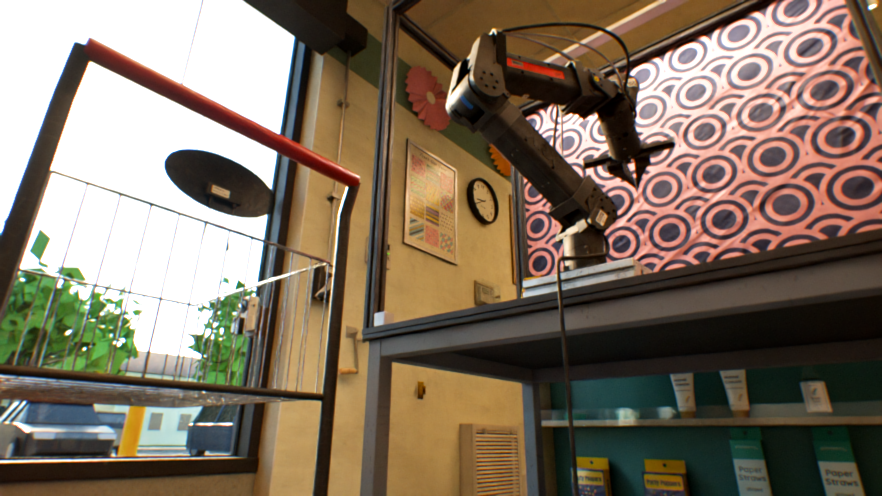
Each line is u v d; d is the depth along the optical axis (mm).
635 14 1310
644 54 1392
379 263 1012
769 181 1114
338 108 2364
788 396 1202
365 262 2261
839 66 1087
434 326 851
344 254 836
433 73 3101
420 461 2247
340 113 2367
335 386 761
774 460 1184
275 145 755
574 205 761
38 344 512
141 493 1474
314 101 2290
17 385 584
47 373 501
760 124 1161
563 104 888
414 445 2241
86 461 1383
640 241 1273
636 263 678
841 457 1068
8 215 506
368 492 856
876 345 884
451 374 2559
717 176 1192
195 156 1897
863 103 1038
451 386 2537
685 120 1286
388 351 923
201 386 614
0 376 514
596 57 3230
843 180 1023
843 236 509
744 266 562
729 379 1246
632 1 2818
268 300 1954
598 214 750
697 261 1167
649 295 634
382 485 869
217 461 1653
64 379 513
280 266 2029
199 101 668
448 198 2895
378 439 886
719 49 1279
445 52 1420
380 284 1007
